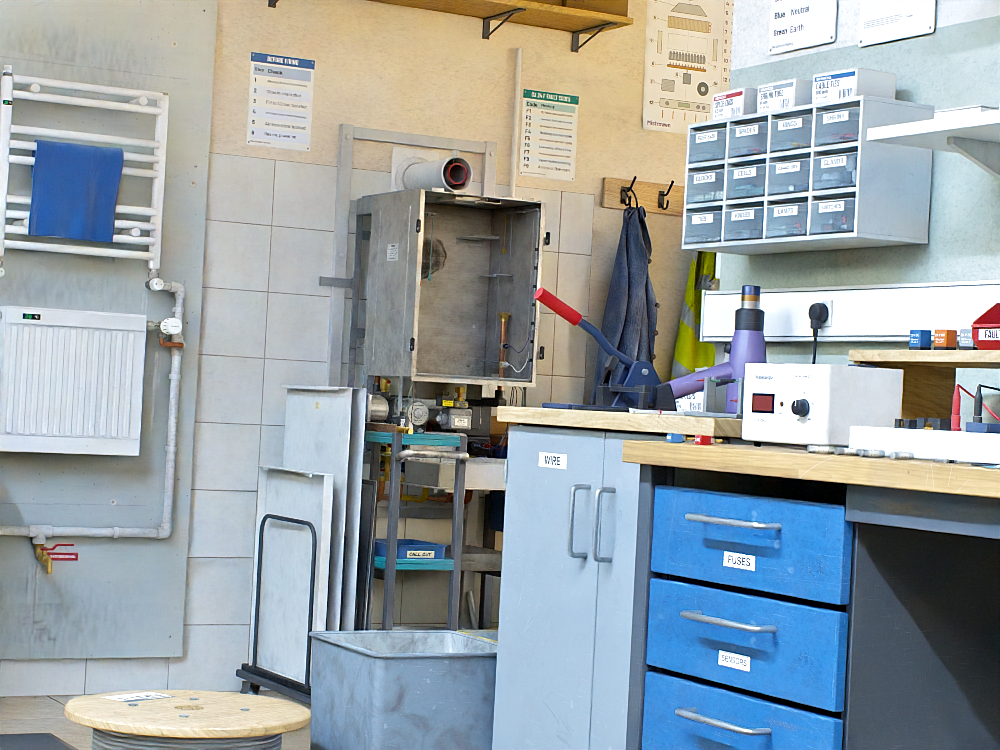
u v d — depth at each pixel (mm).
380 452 6157
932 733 2760
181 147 6007
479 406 6089
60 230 5706
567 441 3680
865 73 3582
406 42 6393
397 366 5978
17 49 5771
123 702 3897
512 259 6259
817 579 2727
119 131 5916
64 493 5851
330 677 3996
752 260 4035
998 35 3448
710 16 6935
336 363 6262
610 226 6759
